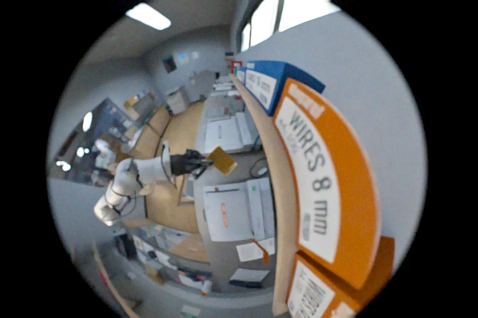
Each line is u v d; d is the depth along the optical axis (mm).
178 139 1849
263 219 420
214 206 470
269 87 126
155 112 1257
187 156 246
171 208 1270
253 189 458
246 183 512
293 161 132
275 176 147
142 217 891
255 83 178
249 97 239
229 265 338
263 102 188
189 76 1227
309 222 75
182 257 337
